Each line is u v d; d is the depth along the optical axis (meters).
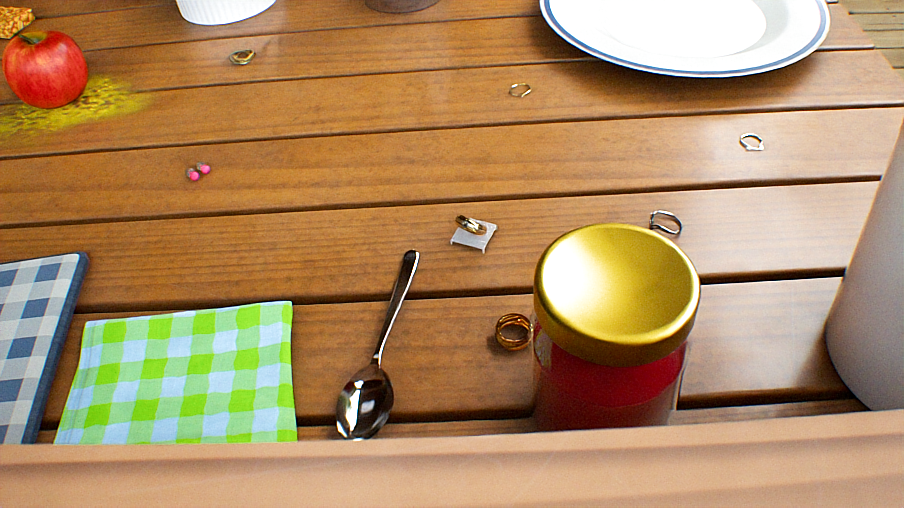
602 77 0.582
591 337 0.278
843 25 0.620
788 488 0.157
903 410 0.168
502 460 0.168
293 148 0.543
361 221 0.481
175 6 0.734
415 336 0.410
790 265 0.427
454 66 0.612
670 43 0.604
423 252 0.456
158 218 0.505
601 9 0.652
